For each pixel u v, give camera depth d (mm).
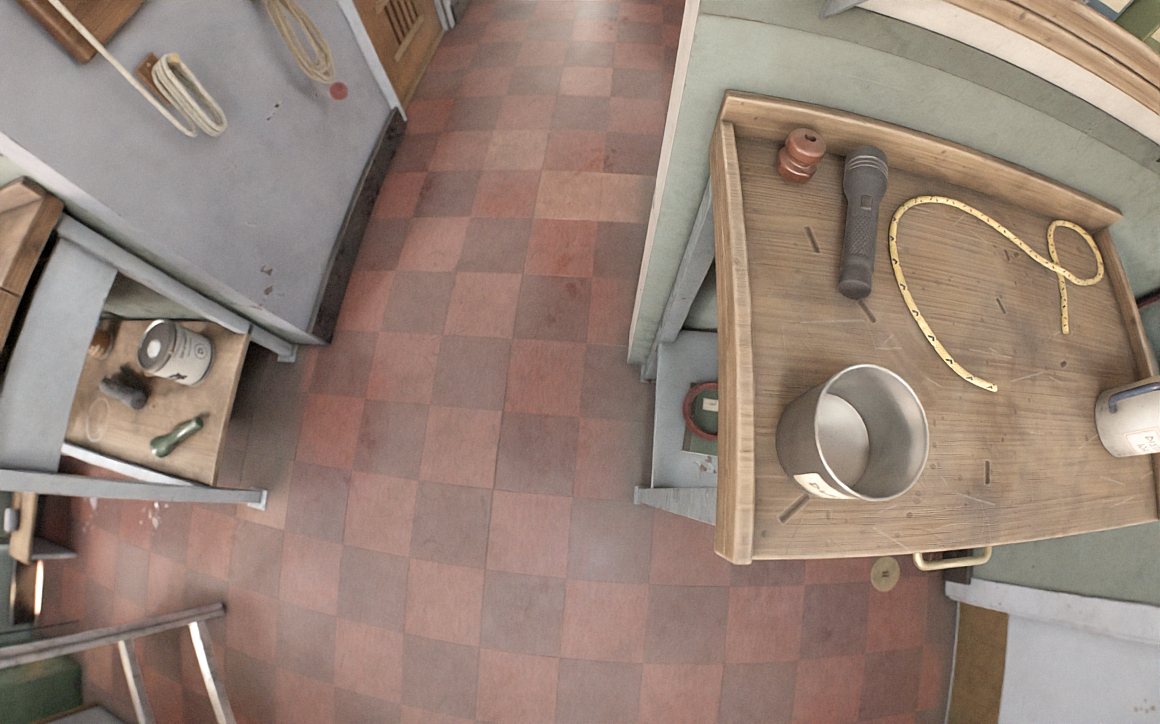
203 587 1010
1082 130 254
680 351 891
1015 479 285
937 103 297
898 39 247
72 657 877
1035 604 687
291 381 1205
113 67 399
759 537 280
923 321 318
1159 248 354
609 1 1774
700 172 457
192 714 878
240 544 1056
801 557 276
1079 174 307
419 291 1286
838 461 292
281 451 1142
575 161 1429
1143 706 370
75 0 275
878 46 259
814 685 958
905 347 319
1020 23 124
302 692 938
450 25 1699
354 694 947
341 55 1029
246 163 792
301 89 909
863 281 303
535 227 1348
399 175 1427
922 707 913
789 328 323
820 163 374
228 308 951
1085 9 101
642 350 1092
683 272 612
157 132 534
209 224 723
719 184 365
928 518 280
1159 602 397
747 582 1047
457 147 1460
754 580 1048
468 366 1216
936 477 288
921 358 317
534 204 1375
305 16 763
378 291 1289
